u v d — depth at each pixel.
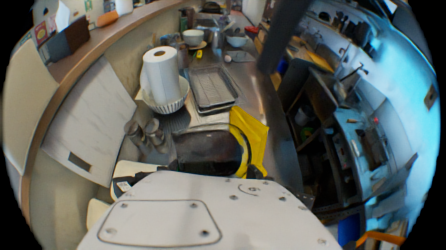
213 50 0.910
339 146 0.635
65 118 0.184
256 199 0.058
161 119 0.507
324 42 1.269
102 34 0.322
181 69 0.723
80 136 0.235
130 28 0.388
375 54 0.553
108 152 0.342
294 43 1.401
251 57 0.899
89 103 0.274
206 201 0.052
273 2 2.591
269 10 2.914
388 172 0.409
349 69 0.943
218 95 0.621
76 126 0.223
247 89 0.675
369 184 0.381
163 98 0.453
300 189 0.392
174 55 0.369
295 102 1.400
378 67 0.555
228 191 0.065
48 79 0.104
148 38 0.629
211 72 0.718
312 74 1.037
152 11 0.536
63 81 0.154
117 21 0.451
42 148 0.099
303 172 1.070
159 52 0.385
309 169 1.072
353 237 0.353
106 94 0.346
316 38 1.368
